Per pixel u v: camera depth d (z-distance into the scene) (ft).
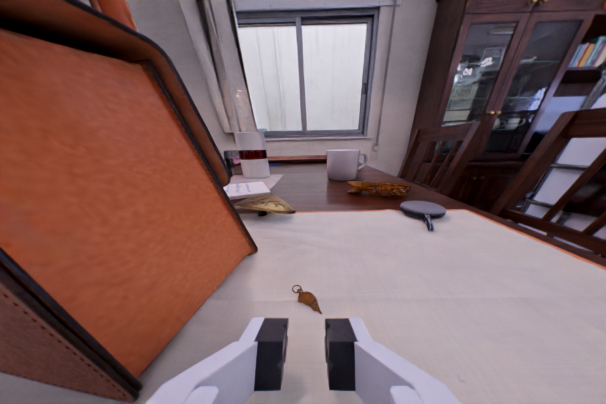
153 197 0.267
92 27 0.217
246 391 0.173
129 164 0.251
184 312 0.282
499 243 0.525
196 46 4.120
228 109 4.893
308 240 0.564
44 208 0.171
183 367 0.246
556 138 1.453
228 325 0.303
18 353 0.201
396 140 5.720
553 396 0.211
